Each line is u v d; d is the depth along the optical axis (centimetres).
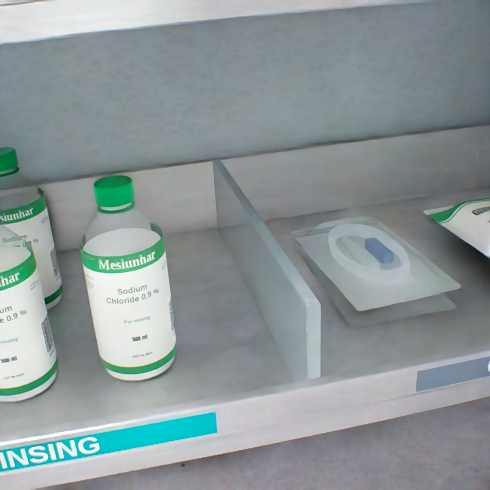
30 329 52.7
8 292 50.3
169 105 80.3
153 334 54.3
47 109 77.7
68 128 79.1
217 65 79.4
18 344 52.2
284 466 76.1
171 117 81.0
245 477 75.0
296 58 80.9
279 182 85.2
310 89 82.9
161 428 47.7
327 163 85.4
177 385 55.2
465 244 75.4
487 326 59.1
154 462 49.0
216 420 48.3
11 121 77.5
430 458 74.9
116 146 81.2
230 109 82.0
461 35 83.6
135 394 54.5
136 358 54.6
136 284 51.8
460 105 87.8
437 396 51.8
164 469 77.3
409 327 60.3
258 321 63.7
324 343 59.1
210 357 58.7
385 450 76.9
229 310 66.2
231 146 84.0
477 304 62.9
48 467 47.3
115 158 81.8
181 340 61.7
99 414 52.4
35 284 52.8
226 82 80.5
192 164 82.0
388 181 88.2
